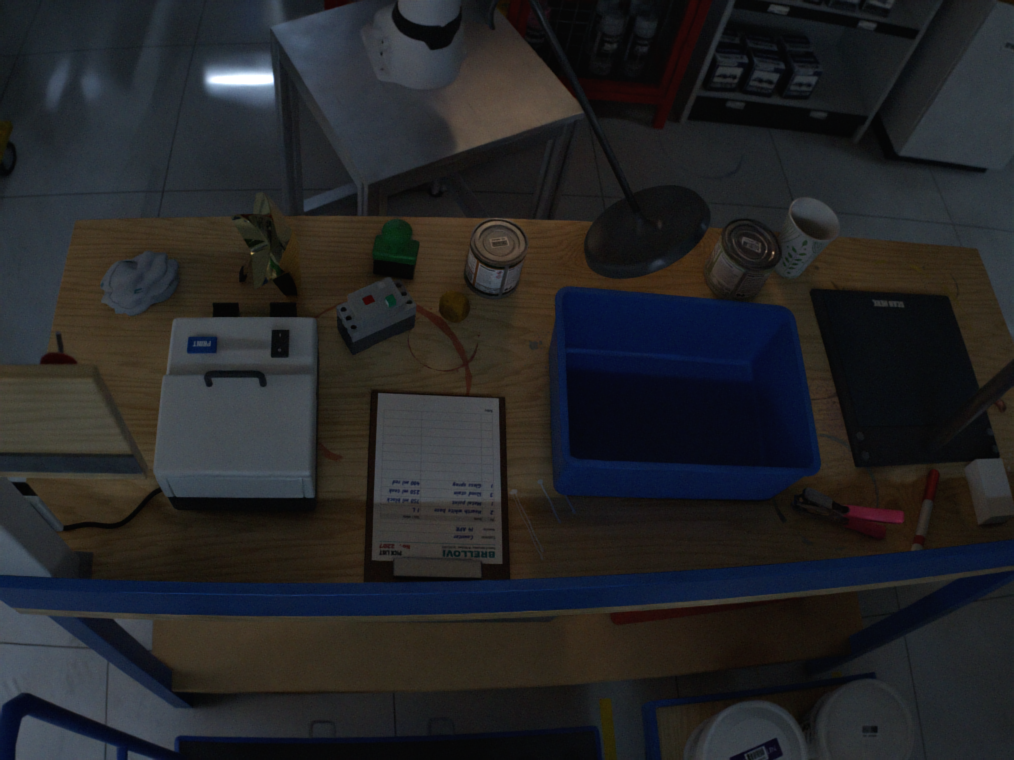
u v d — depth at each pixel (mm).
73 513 959
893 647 1919
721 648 1645
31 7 2543
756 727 1436
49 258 2099
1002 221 2676
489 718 1738
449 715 1730
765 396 1133
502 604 949
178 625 1522
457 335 1145
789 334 1082
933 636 1944
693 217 850
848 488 1119
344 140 1489
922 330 1250
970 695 1880
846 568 967
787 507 1094
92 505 968
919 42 2438
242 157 2331
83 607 891
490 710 1746
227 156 2326
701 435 1120
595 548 1034
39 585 828
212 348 966
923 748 1806
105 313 1088
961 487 1145
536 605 965
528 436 1092
